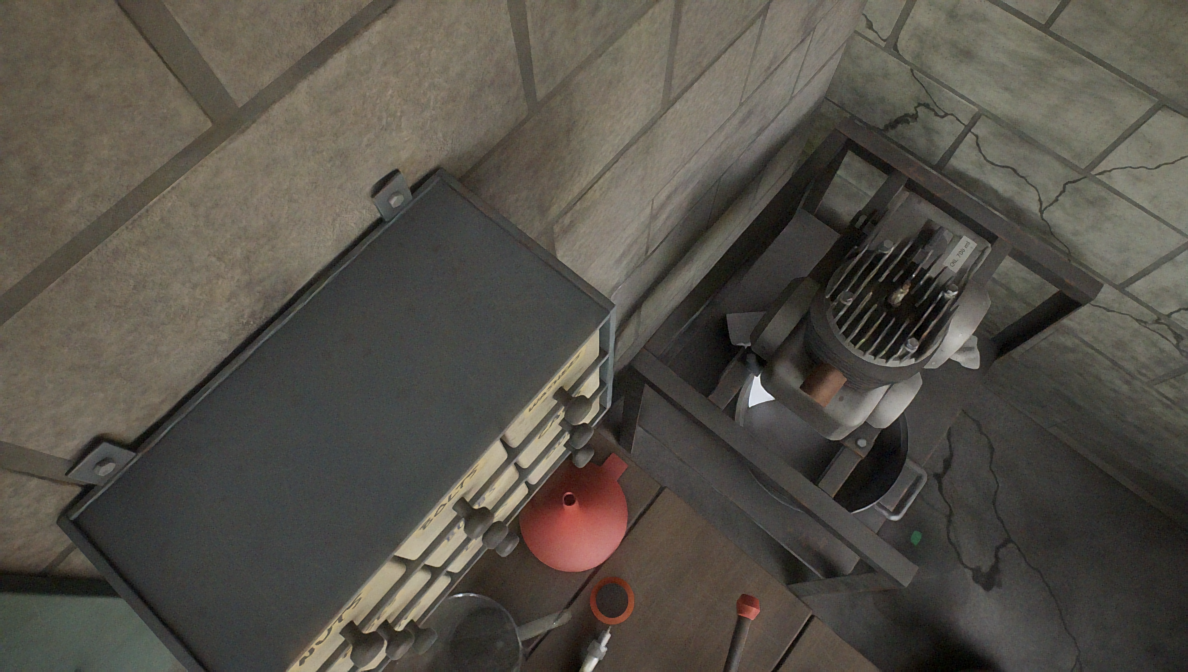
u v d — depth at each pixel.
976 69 1.174
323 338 0.459
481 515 0.466
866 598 1.626
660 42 0.671
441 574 0.558
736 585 0.833
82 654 0.500
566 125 0.625
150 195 0.339
